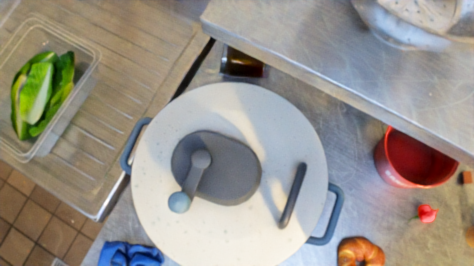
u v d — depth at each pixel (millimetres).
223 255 651
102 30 1092
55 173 988
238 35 442
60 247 1810
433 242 906
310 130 709
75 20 1105
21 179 1903
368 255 874
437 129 406
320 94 1013
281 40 438
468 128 405
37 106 1015
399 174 825
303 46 435
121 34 1086
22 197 1878
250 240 652
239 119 705
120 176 973
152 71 1051
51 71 1029
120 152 992
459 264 889
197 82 1033
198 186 641
